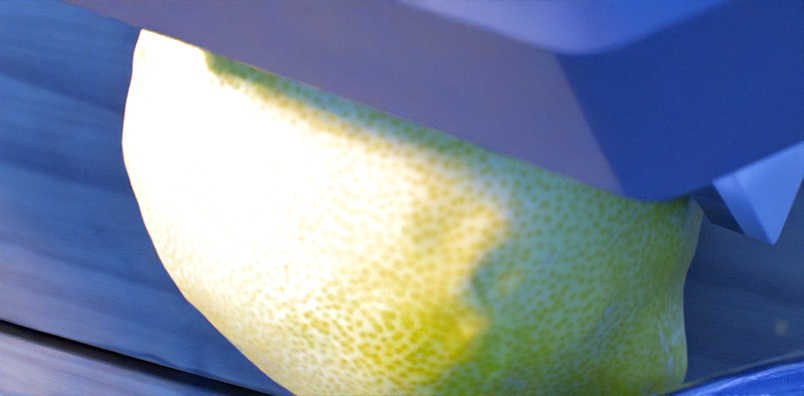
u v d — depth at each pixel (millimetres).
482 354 143
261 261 143
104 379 210
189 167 146
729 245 186
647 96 78
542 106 82
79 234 212
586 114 80
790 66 80
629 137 82
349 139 137
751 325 185
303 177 139
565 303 142
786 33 76
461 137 96
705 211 147
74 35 214
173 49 149
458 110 91
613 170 88
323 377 150
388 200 137
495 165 137
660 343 153
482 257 138
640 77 75
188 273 154
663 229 147
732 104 82
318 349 147
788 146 90
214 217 145
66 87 214
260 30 94
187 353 207
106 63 212
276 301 145
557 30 72
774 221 147
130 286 210
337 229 139
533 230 139
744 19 73
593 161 88
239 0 90
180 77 147
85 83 213
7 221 216
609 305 145
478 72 82
